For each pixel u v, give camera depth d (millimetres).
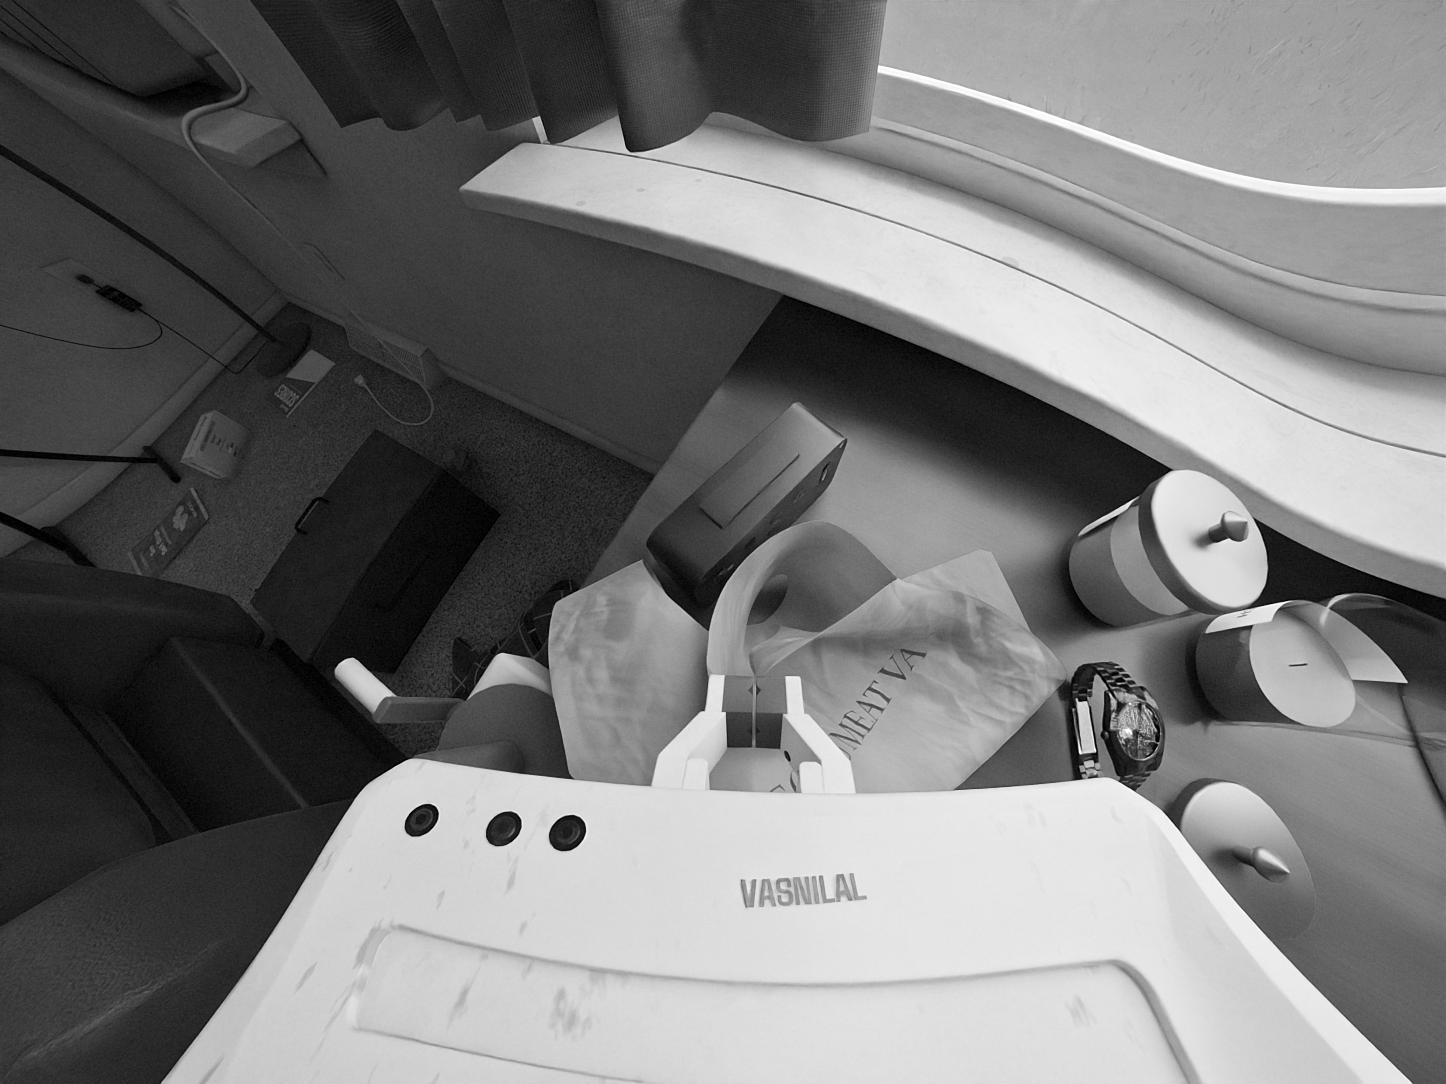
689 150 353
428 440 1150
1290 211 214
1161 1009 53
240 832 408
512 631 866
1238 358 252
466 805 91
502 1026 56
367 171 531
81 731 482
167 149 787
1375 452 220
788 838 85
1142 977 56
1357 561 209
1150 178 237
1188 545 192
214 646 731
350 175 556
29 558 1088
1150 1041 51
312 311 1405
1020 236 298
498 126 263
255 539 1068
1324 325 243
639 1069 53
